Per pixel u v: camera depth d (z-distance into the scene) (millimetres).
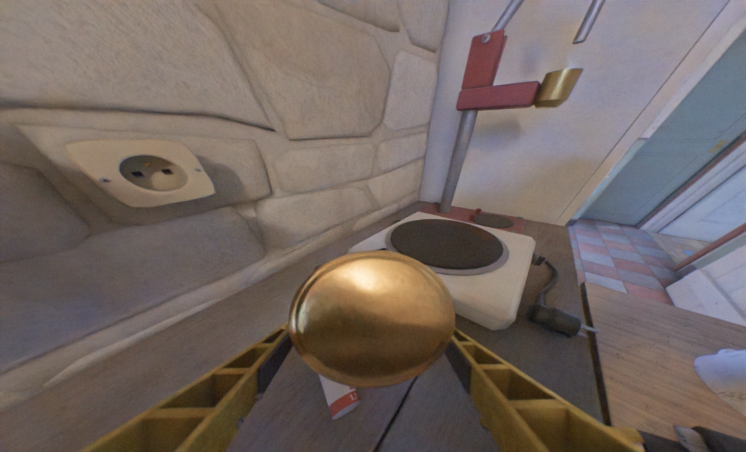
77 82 143
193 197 192
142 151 155
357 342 70
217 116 215
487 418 55
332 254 402
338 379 67
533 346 225
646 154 1773
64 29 132
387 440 157
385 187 527
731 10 280
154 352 223
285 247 359
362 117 365
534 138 477
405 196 666
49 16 127
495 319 212
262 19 206
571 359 212
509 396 63
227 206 259
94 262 189
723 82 1398
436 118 571
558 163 480
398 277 79
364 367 68
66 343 199
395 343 71
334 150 351
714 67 1385
